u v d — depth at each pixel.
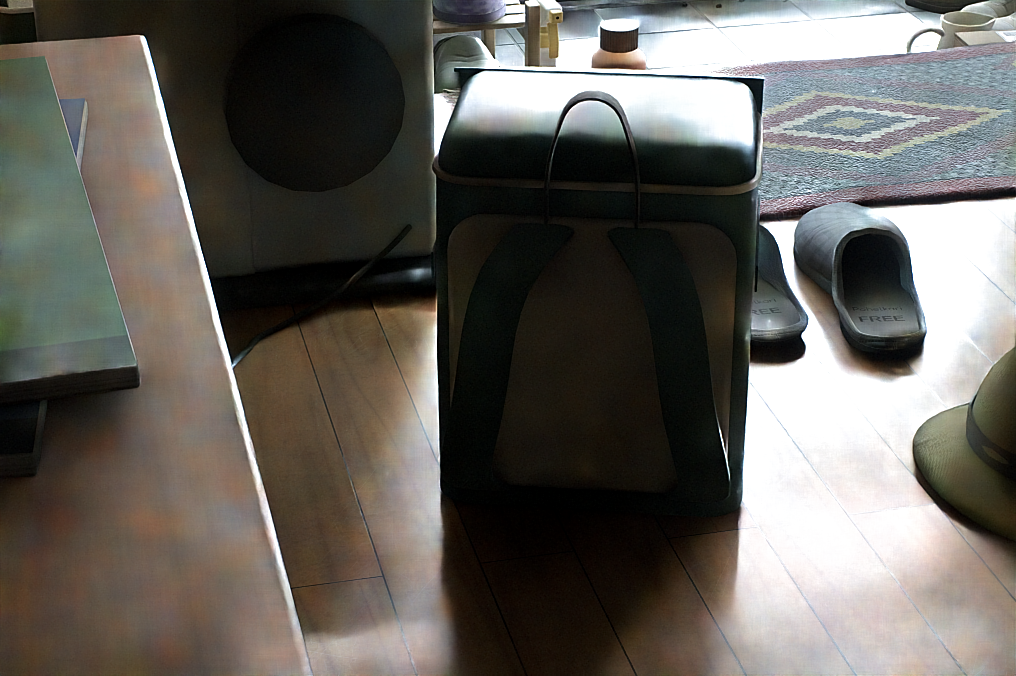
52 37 1.906
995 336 1.983
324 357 1.947
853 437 1.809
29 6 2.270
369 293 2.059
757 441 1.803
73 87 0.544
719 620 1.560
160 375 0.399
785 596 1.589
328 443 1.802
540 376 1.638
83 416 0.385
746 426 1.827
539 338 1.623
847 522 1.684
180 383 0.396
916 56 2.690
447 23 2.605
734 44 4.002
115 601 0.330
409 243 2.079
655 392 1.632
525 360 1.633
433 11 2.629
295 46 1.936
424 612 1.571
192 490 0.361
